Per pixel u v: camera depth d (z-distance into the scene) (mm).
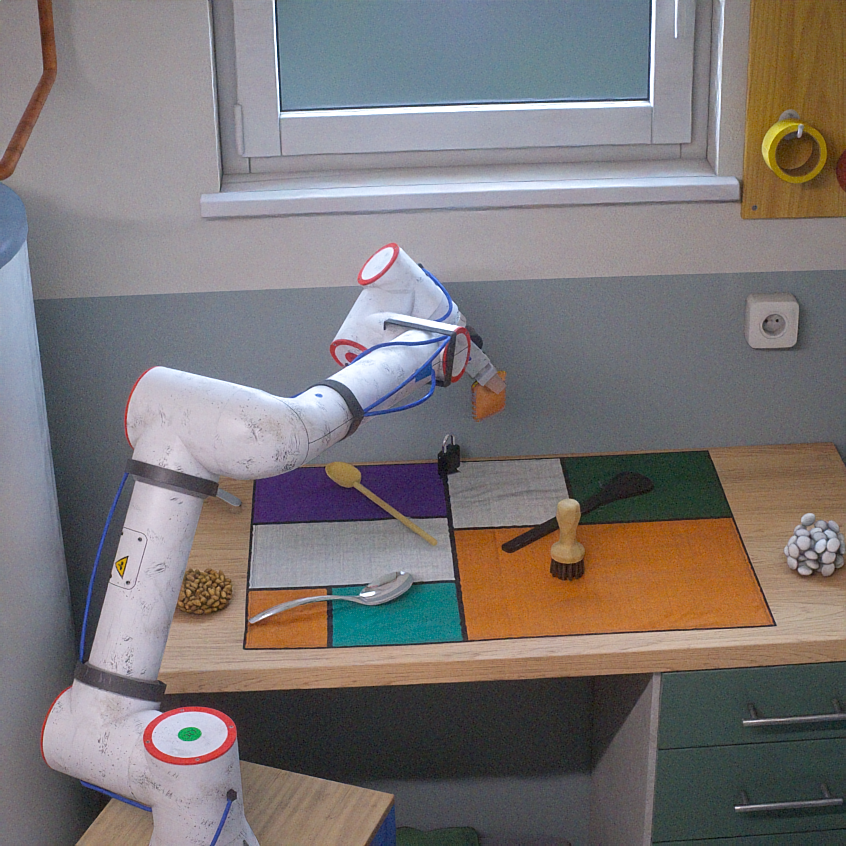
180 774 2216
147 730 2266
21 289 2555
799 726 2717
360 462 3152
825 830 2817
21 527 2629
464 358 2640
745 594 2760
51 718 2318
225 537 2939
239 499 3013
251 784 2505
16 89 2829
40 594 2706
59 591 2779
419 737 3432
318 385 2397
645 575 2814
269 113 2936
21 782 2755
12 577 2631
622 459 3142
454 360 2612
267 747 3425
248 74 2905
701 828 2796
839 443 3193
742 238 3009
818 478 3071
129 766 2260
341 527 2959
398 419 3127
